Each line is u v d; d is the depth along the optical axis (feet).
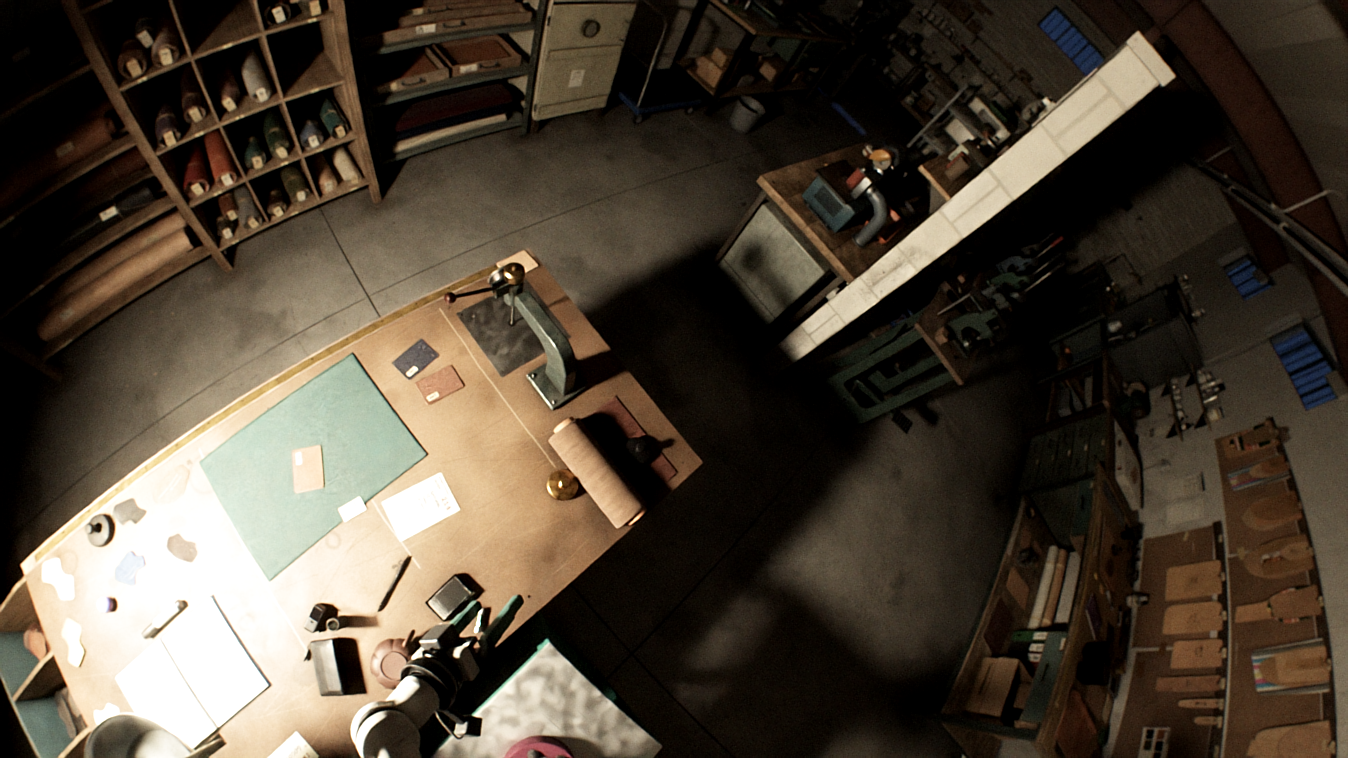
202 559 2.007
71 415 3.162
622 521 3.167
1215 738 2.902
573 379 3.363
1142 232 14.183
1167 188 12.401
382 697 2.218
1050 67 13.568
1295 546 3.491
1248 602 3.911
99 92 2.222
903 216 7.346
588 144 8.869
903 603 7.410
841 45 12.032
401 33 4.695
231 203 4.525
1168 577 5.730
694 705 5.402
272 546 2.272
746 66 12.281
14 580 1.998
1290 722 2.038
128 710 1.326
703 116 11.075
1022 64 14.368
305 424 2.657
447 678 1.256
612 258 7.863
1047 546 8.705
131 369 3.839
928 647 7.242
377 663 2.143
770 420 7.820
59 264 2.541
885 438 8.851
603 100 8.760
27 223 2.173
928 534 8.320
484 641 1.460
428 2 5.214
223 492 2.229
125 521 1.785
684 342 7.747
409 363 3.146
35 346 2.988
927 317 6.062
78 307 3.094
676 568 6.117
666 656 5.555
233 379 4.563
